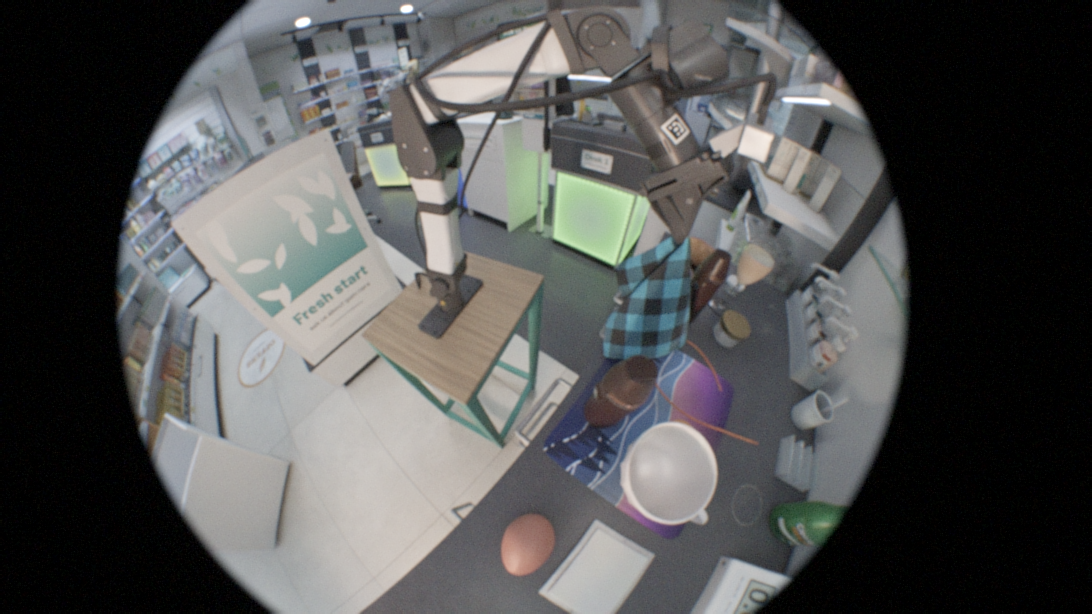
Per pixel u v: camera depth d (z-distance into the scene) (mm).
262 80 2117
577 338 1463
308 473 928
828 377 259
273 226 657
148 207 1111
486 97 225
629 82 137
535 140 1516
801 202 433
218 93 1309
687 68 141
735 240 661
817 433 226
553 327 1527
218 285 2159
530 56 169
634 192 1312
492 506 258
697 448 232
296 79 2566
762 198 445
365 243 1019
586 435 313
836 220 346
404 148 270
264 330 1606
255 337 1556
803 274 475
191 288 1843
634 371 210
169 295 1037
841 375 226
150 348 652
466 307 596
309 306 910
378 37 3122
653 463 266
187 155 1324
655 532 213
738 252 598
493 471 1001
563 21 137
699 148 186
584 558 199
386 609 153
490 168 1870
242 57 1281
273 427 1075
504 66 192
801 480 207
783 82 524
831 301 250
